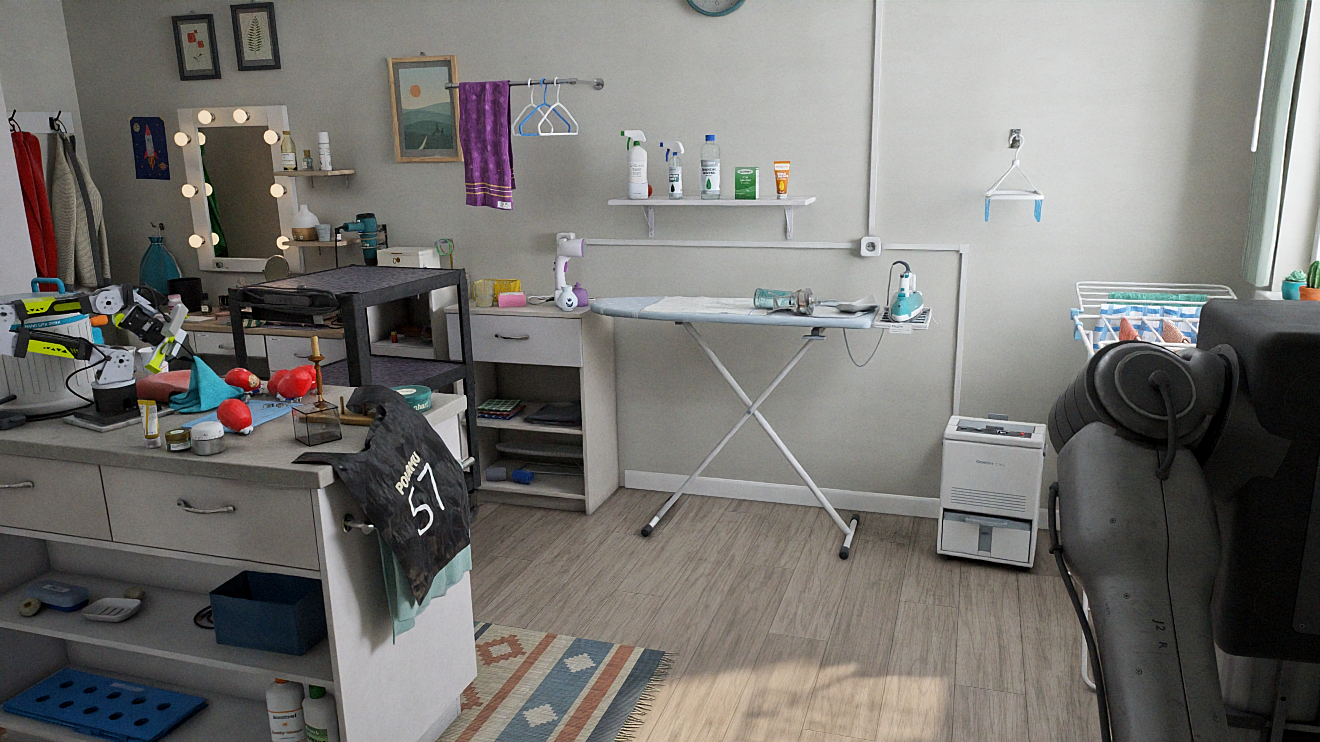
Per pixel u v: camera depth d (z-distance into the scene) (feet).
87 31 15.438
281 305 10.931
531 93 12.409
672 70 12.662
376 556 7.212
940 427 12.710
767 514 13.238
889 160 12.088
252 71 14.663
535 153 13.550
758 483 13.690
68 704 8.422
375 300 10.915
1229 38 10.652
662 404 13.885
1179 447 2.623
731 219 12.904
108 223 16.270
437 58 13.593
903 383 12.721
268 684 8.356
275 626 7.278
